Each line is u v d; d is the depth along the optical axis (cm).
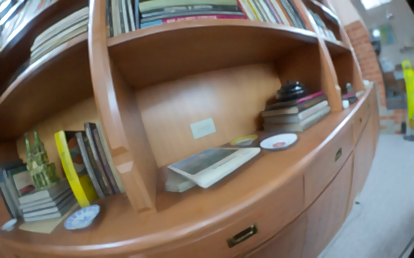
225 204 24.0
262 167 33.1
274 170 29.3
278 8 40.9
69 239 17.4
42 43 19.5
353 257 23.4
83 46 24.4
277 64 79.5
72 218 25.0
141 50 32.1
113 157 25.1
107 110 24.0
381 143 79.2
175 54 41.5
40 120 43.6
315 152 29.4
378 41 55.8
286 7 42.4
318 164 33.1
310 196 32.5
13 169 27.5
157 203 31.3
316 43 47.9
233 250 25.8
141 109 62.1
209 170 35.5
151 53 35.7
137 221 24.8
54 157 48.9
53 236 17.0
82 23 23.5
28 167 27.0
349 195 45.9
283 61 73.9
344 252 31.2
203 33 33.6
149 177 37.3
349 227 43.3
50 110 42.8
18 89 17.2
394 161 44.9
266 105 79.8
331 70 46.3
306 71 61.4
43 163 29.6
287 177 26.2
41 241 13.2
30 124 38.9
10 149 31.6
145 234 20.2
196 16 31.4
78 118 53.6
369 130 59.5
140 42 28.5
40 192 25.6
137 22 27.8
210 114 70.6
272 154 38.4
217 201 25.8
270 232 28.6
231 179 33.0
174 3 30.0
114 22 26.4
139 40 27.5
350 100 50.1
